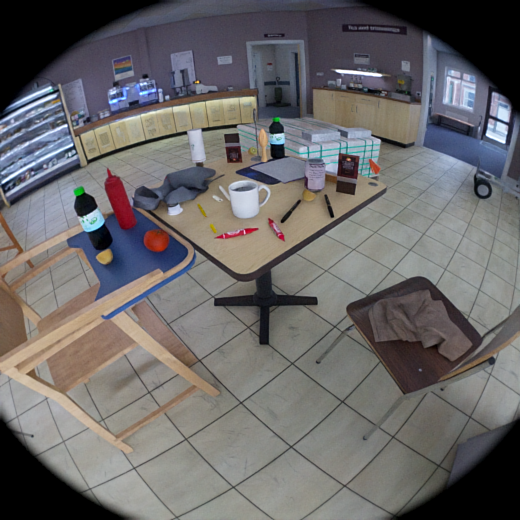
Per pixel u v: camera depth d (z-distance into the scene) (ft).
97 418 3.035
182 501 2.148
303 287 4.953
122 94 11.917
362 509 1.914
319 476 2.425
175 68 13.616
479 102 15.419
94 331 2.264
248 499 2.218
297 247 2.146
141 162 11.723
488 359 1.007
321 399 3.318
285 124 8.471
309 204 2.594
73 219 7.904
